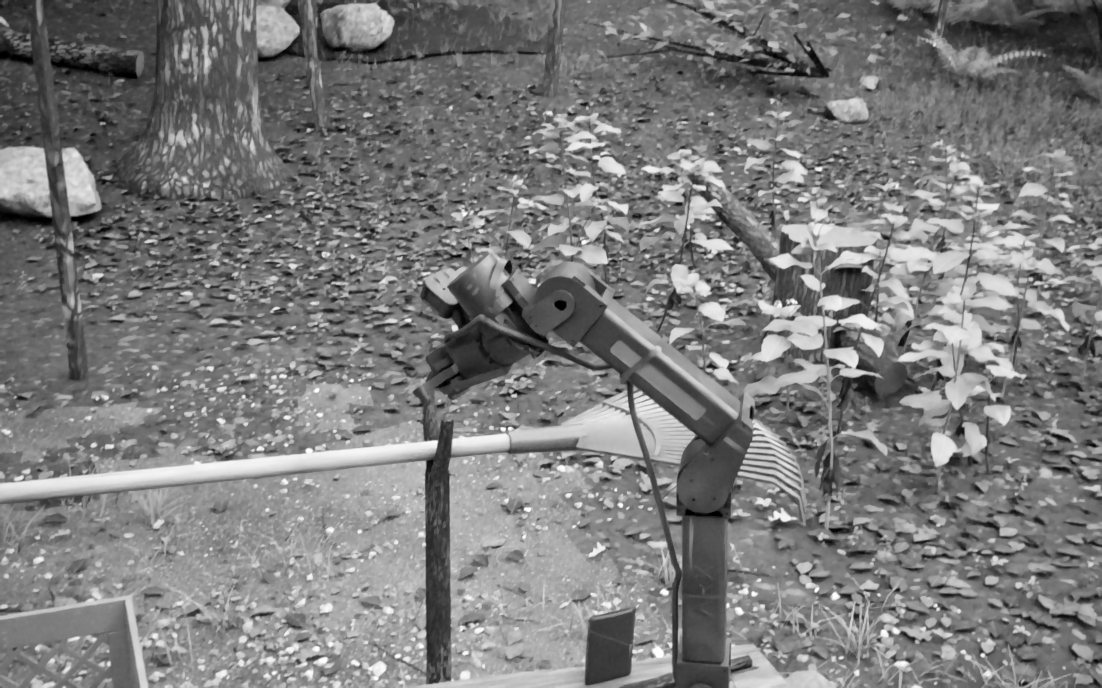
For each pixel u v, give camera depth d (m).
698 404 1.346
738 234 5.292
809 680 2.671
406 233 6.327
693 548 1.400
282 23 8.941
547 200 4.924
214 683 2.738
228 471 1.598
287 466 1.621
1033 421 4.384
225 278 5.646
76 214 6.071
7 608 3.020
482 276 1.344
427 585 1.756
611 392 4.492
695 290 4.233
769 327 3.437
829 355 3.342
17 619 1.402
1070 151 8.732
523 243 5.772
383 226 6.380
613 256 6.197
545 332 1.339
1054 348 5.138
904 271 4.578
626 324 1.337
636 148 7.778
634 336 1.335
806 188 7.527
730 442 1.335
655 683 1.646
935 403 3.722
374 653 2.891
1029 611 3.176
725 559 1.405
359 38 8.986
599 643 1.644
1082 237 7.010
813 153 8.183
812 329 4.122
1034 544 3.523
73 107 7.411
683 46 9.372
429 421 1.714
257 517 3.504
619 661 1.669
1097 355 5.068
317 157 7.042
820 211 6.121
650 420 1.817
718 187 5.507
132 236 6.037
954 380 3.691
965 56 10.515
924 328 5.326
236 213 6.405
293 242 6.118
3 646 1.406
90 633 1.441
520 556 3.327
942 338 3.756
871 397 4.573
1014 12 11.334
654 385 1.348
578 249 4.902
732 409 1.347
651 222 4.815
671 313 5.396
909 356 3.657
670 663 1.718
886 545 3.407
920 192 4.607
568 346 4.944
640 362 1.339
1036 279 5.675
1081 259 6.531
